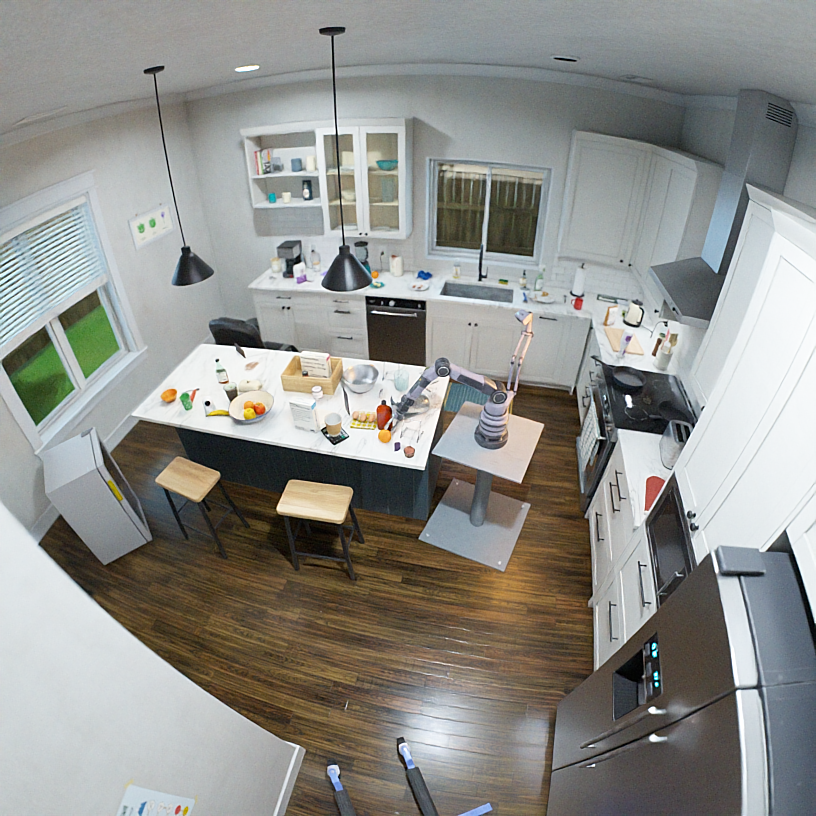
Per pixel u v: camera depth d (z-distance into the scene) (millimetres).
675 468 1733
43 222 2470
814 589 743
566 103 3110
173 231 4024
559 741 1834
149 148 3327
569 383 4295
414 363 4522
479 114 3339
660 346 3118
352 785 1813
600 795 1156
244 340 3409
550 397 4344
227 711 1192
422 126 3504
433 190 4037
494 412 2414
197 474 2641
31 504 2742
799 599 836
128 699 743
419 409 2642
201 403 2776
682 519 1576
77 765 547
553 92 3072
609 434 2734
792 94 1173
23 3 340
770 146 1532
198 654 2322
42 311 2679
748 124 1562
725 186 1900
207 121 3704
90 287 3138
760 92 1381
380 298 4103
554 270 4163
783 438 1001
